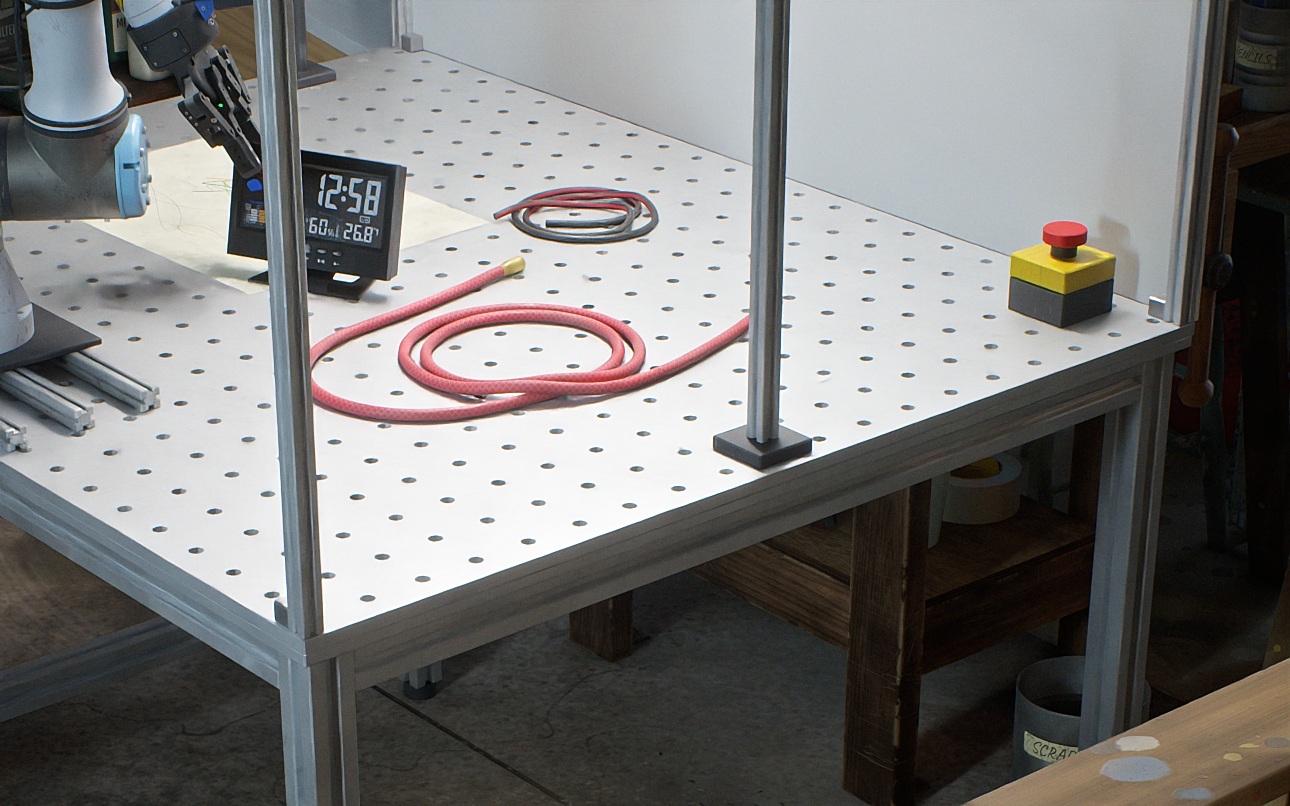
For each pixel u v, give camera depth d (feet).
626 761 12.680
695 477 8.375
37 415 8.837
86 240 10.133
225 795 12.495
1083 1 9.256
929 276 9.686
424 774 12.616
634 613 13.864
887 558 11.775
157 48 9.418
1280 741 6.524
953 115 9.827
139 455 8.574
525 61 11.468
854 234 10.035
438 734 12.911
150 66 9.501
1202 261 9.222
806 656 13.467
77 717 13.100
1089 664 9.872
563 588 8.151
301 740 7.847
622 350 9.105
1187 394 10.317
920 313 9.409
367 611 7.699
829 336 9.258
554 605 8.109
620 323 9.283
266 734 12.938
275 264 7.143
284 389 7.295
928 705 13.054
